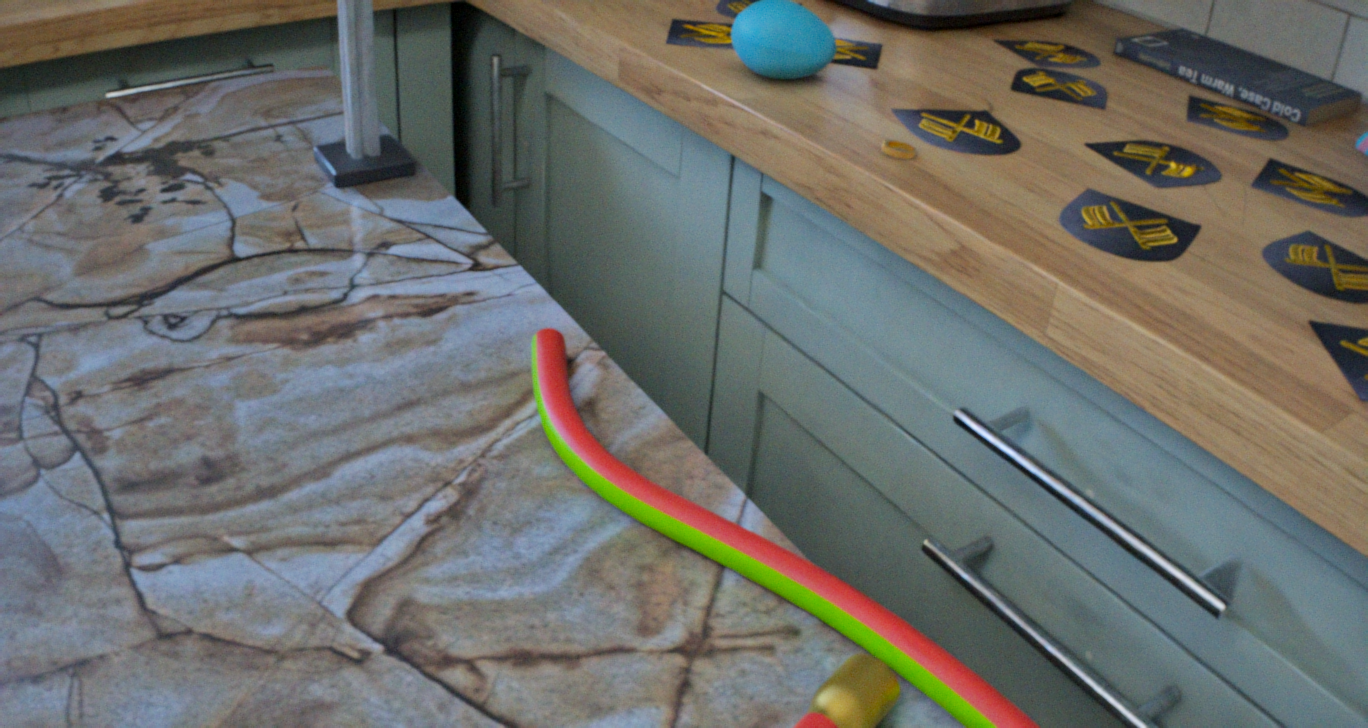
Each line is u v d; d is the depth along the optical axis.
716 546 0.448
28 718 0.358
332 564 0.442
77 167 0.775
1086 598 0.656
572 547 0.461
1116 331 0.546
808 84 0.828
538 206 1.204
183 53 1.051
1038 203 0.660
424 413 0.536
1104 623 0.647
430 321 0.611
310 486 0.483
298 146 0.823
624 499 0.471
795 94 0.805
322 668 0.394
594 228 1.120
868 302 0.785
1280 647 0.546
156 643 0.395
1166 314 0.547
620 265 1.091
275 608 0.417
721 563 0.451
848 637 0.420
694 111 0.829
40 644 0.388
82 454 0.489
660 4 1.012
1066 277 0.575
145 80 1.042
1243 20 1.035
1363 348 0.528
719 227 0.911
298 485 0.483
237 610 0.415
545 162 1.170
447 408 0.541
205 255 0.664
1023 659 0.727
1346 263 0.619
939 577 0.786
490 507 0.480
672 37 0.912
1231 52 0.983
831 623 0.421
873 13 1.016
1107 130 0.792
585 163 1.104
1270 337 0.533
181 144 0.819
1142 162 0.736
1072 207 0.656
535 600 0.433
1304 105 0.854
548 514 0.478
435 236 0.702
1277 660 0.542
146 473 0.481
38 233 0.680
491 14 1.099
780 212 0.849
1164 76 0.940
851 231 0.770
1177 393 0.521
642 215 1.031
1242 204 0.688
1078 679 0.616
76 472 0.477
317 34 1.120
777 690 0.400
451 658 0.403
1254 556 0.552
